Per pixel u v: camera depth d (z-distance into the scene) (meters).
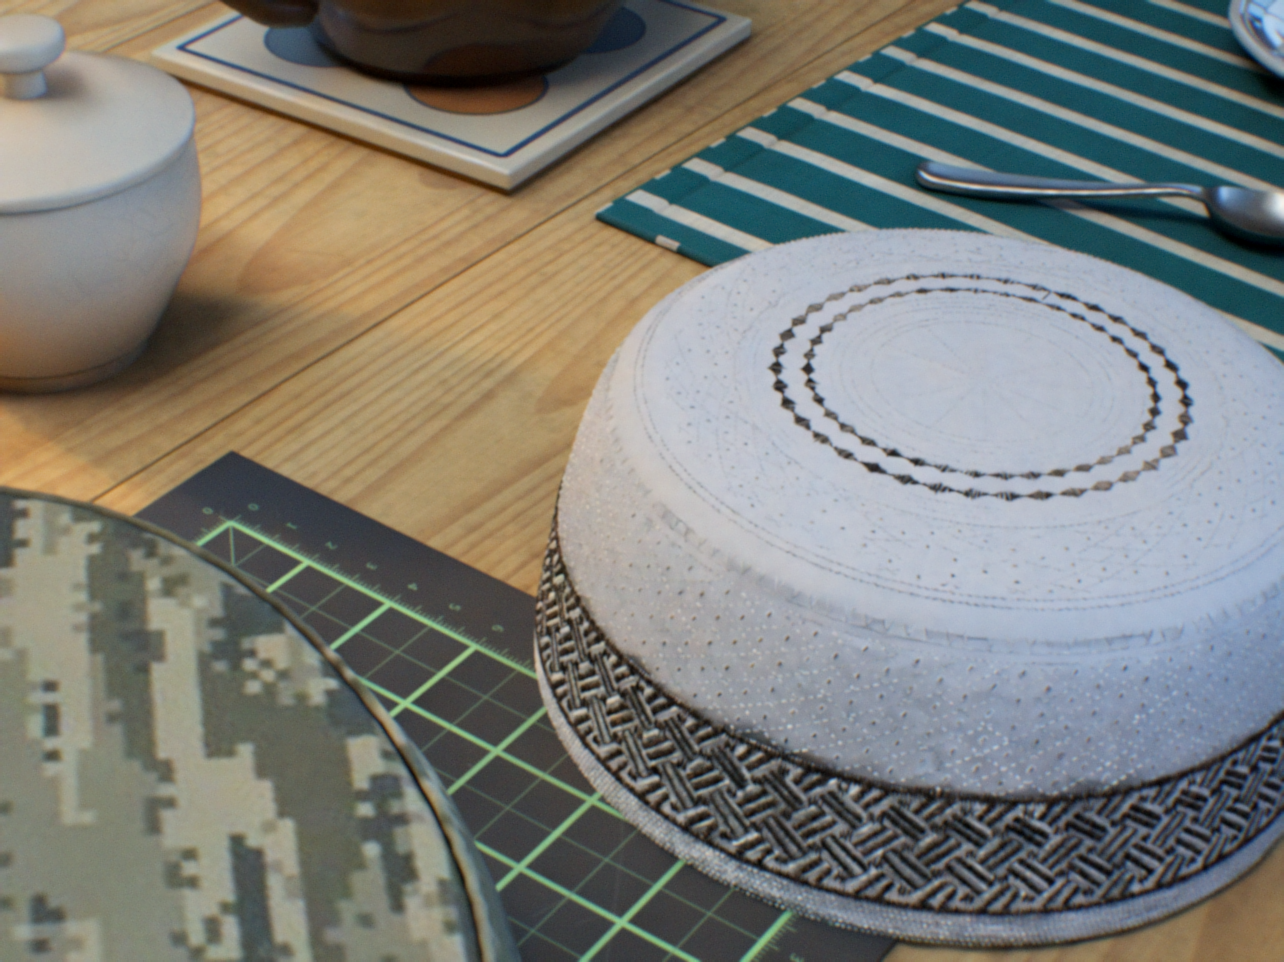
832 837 0.442
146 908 0.324
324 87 0.733
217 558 0.387
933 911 0.445
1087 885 0.445
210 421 0.590
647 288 0.658
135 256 0.570
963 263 0.524
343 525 0.553
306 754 0.354
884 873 0.443
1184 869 0.455
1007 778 0.431
